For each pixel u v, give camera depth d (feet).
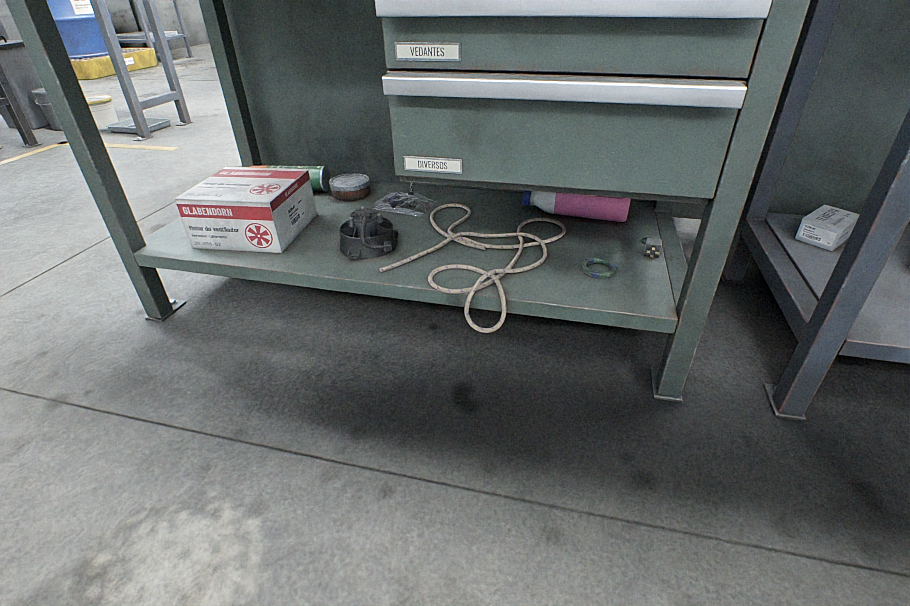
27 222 5.093
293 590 1.960
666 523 2.178
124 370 3.097
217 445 2.585
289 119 4.330
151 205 5.414
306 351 3.234
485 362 3.116
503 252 3.152
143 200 5.546
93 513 2.255
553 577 1.990
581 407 2.777
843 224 3.075
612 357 3.137
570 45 1.944
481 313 3.569
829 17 2.812
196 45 19.664
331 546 2.114
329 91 4.100
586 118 2.083
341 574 2.013
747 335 3.303
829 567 1.995
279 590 1.961
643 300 2.666
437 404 2.815
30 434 2.659
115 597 1.939
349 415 2.753
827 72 3.197
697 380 2.944
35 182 6.151
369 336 3.360
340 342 3.309
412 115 2.258
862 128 3.322
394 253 3.164
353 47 3.853
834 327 2.331
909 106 3.185
